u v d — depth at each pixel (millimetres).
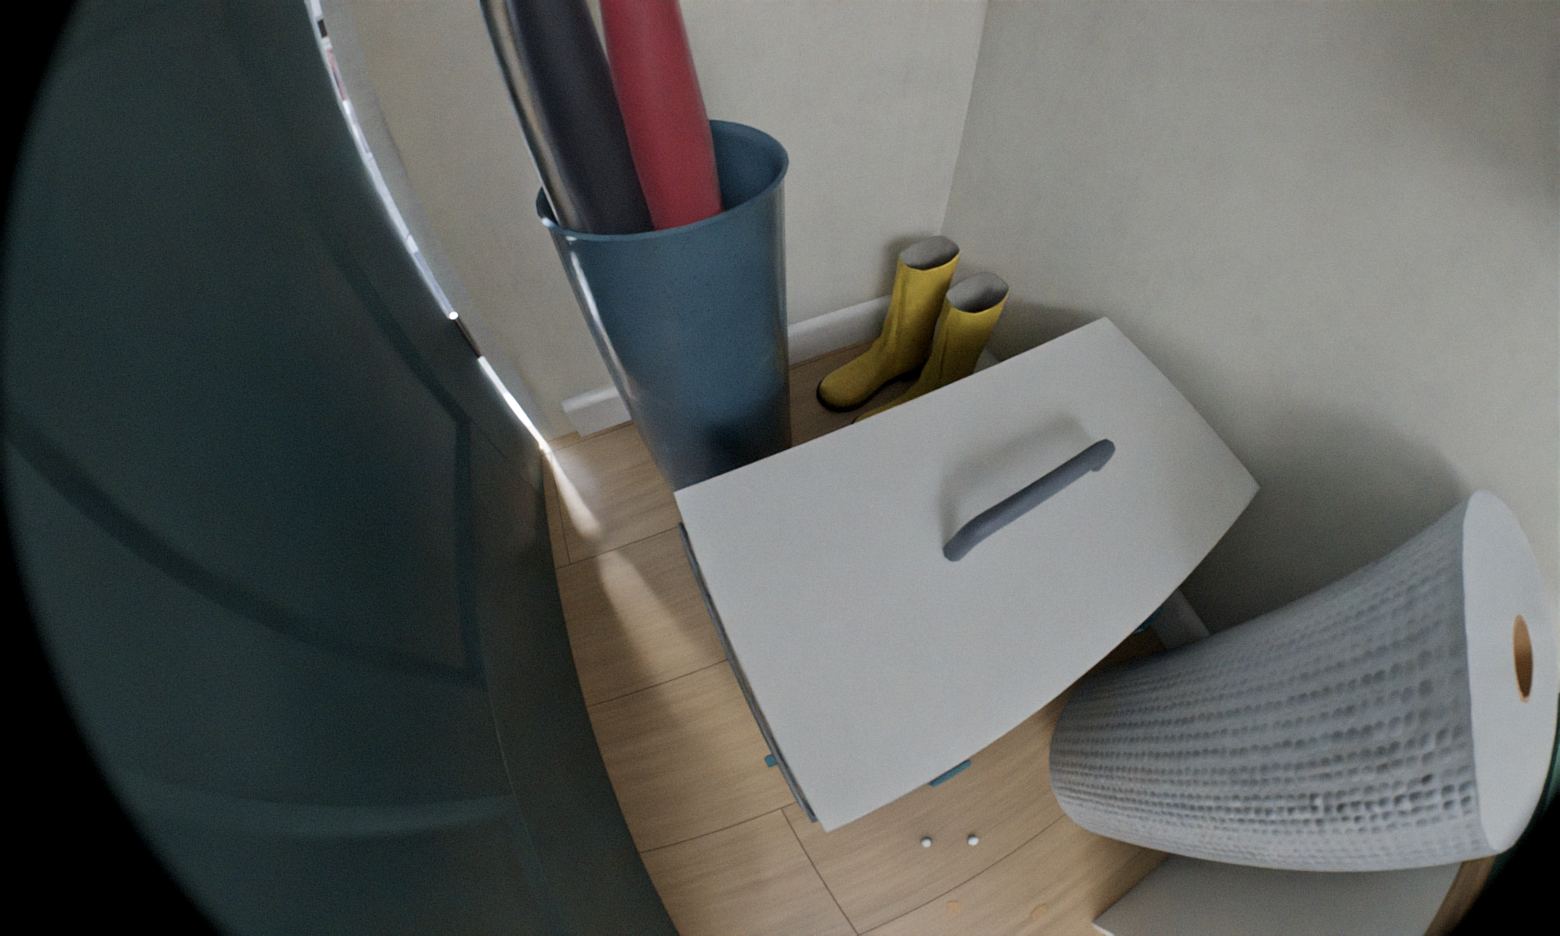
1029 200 557
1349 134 199
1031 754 424
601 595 534
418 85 281
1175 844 207
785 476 344
